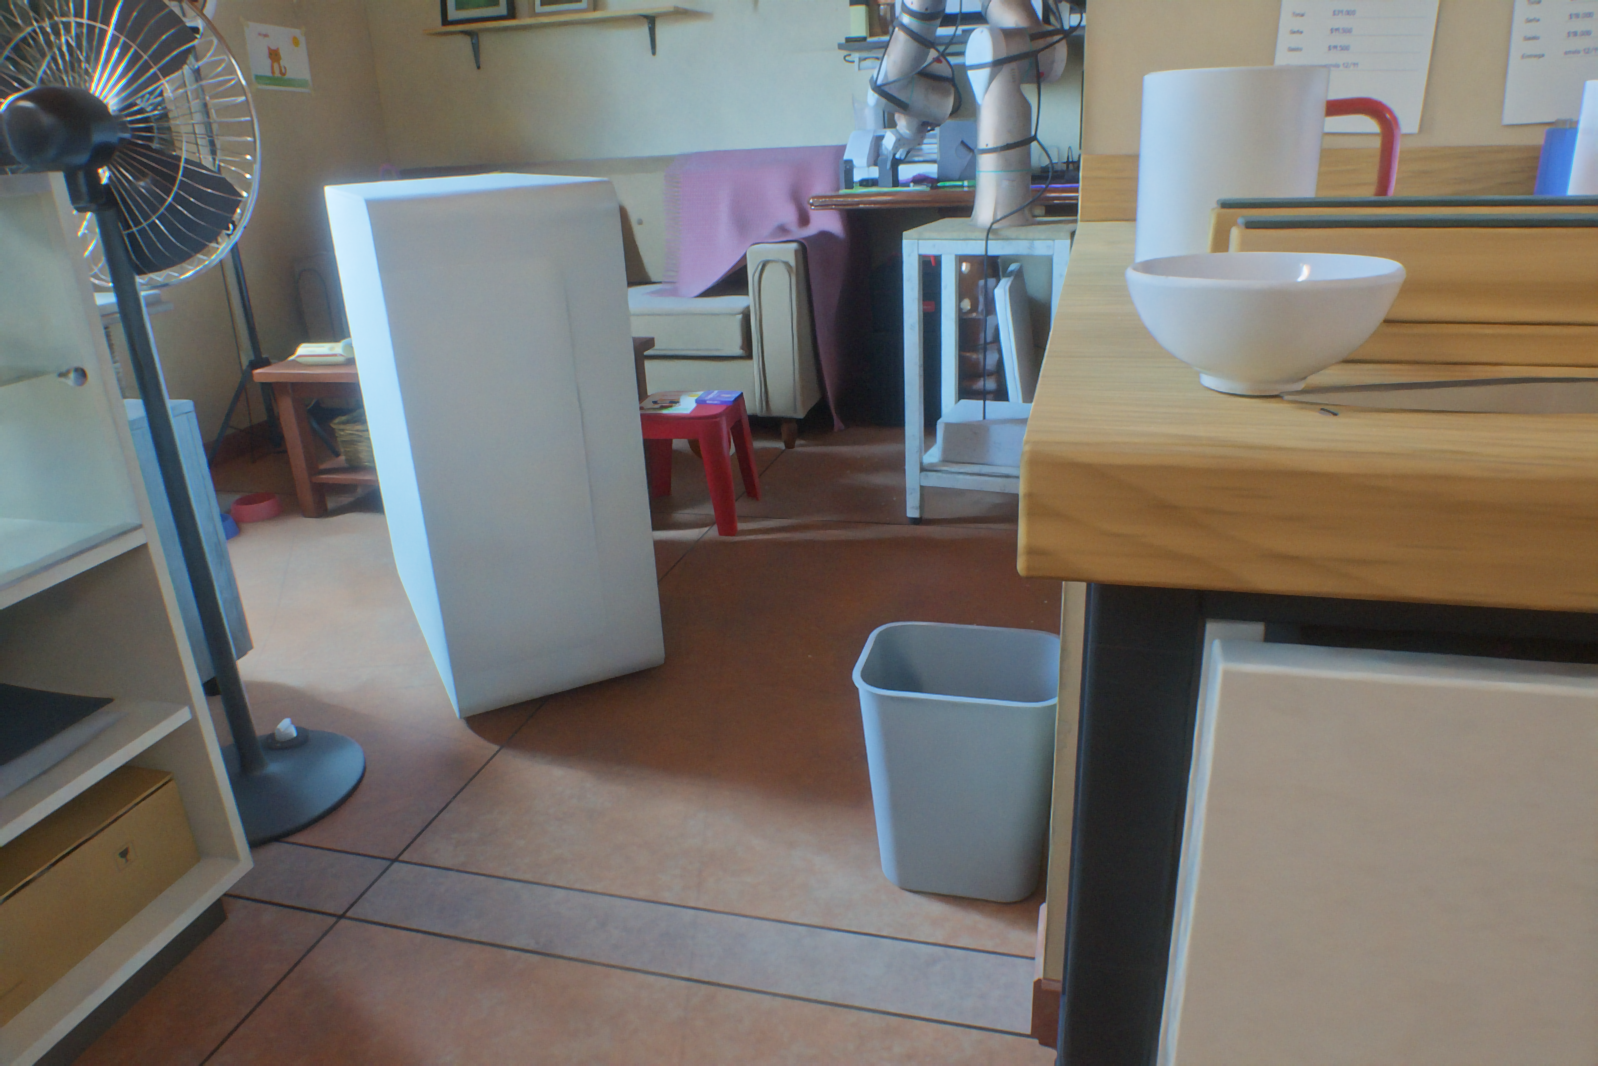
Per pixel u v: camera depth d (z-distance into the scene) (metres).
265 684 2.005
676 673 1.975
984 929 1.312
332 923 1.372
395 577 2.478
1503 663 0.278
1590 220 0.313
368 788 1.663
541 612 1.797
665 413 2.589
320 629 2.226
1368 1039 0.316
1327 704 0.282
